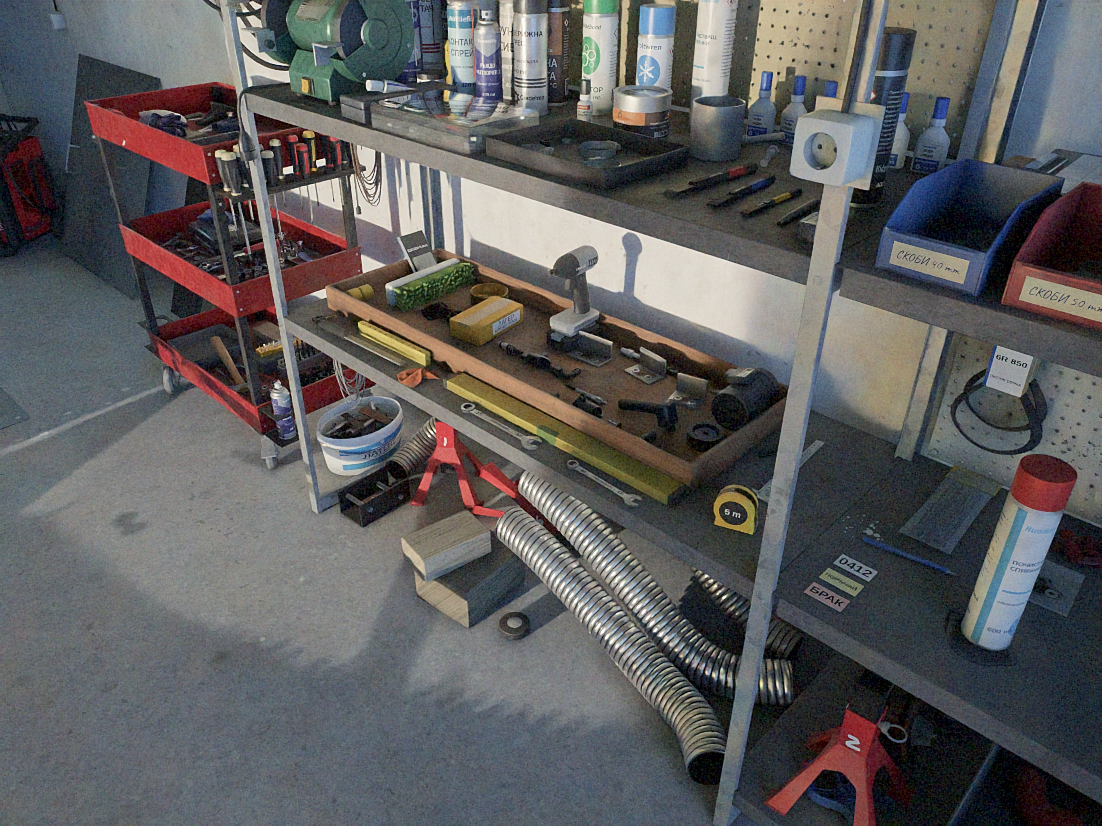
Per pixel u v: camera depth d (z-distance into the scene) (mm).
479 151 1440
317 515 2442
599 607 1951
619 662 1906
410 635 2055
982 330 926
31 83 4519
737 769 1526
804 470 1571
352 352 1959
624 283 2084
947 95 1338
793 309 1777
